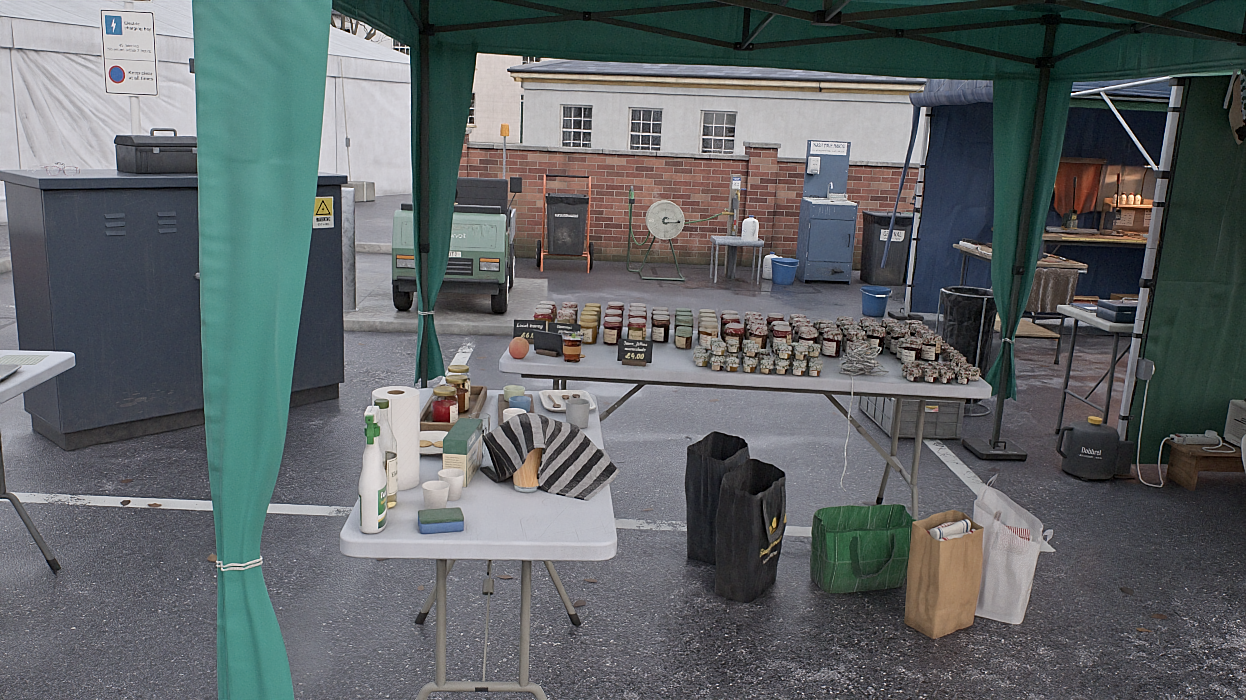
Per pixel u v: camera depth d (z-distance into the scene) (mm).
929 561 3288
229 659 2006
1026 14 4843
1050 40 4830
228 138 1791
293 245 1835
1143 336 4898
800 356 3729
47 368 3325
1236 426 4995
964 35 4844
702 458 3695
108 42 8316
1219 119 4698
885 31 4788
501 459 2393
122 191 4623
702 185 11673
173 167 4958
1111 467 4933
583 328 4026
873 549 3608
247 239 1826
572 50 4731
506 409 2912
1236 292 4920
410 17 4409
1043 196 4935
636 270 10967
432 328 4982
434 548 2126
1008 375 5231
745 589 3485
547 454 2419
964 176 8827
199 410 5127
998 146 4990
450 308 8503
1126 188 8971
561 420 3009
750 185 11654
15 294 4802
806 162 10968
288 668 2046
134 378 4821
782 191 11752
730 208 10862
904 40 4826
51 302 4491
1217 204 4794
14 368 3256
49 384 4648
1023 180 5032
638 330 4017
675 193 11673
